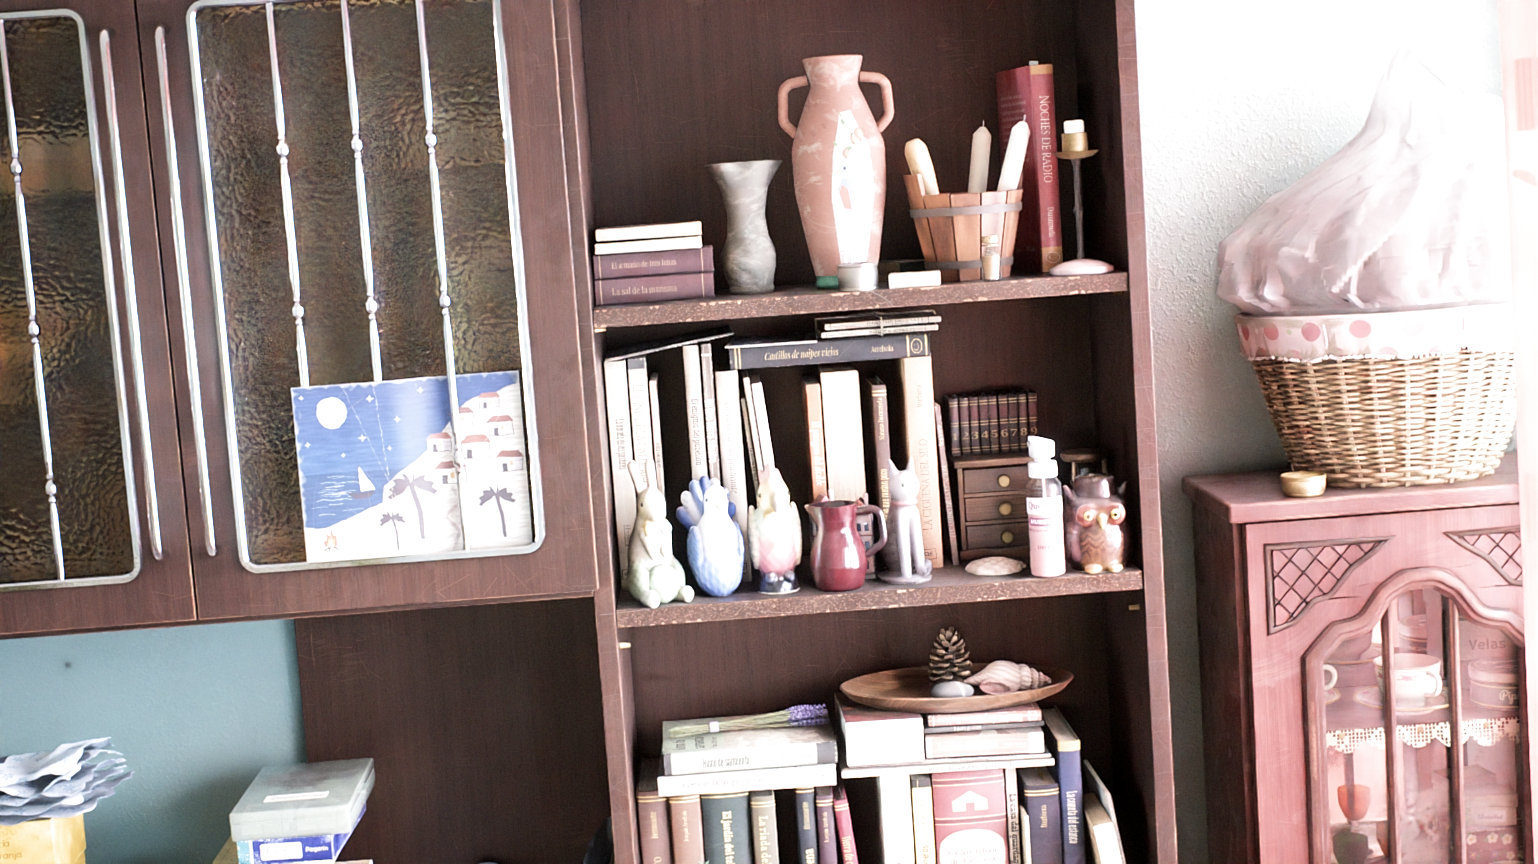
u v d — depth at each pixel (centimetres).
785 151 253.1
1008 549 247.7
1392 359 236.7
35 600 228.0
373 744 259.3
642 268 233.7
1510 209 217.2
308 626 257.4
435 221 224.7
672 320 229.2
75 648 258.4
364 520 227.5
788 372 256.0
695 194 253.3
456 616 257.9
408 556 228.1
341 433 226.3
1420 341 234.4
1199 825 266.2
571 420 227.9
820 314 255.4
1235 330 259.4
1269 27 255.5
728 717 255.4
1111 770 262.9
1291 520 238.5
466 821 260.8
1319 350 236.7
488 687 259.0
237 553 228.2
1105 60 234.5
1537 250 214.3
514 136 224.3
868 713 244.9
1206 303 258.9
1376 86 256.7
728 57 251.6
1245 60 255.8
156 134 223.0
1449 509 238.6
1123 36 227.2
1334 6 255.5
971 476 246.9
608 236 231.4
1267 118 256.7
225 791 261.0
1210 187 257.3
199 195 223.8
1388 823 243.3
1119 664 252.6
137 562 227.2
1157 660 234.9
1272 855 242.2
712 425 241.6
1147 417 231.9
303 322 226.0
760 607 233.0
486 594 229.6
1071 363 257.1
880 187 235.9
